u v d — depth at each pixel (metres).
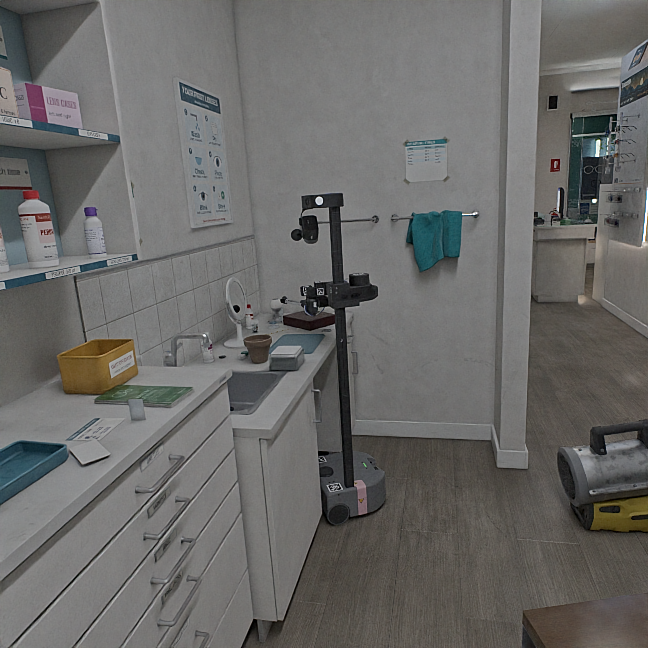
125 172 1.319
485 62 2.450
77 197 1.365
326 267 2.864
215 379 1.327
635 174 4.649
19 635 0.719
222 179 2.455
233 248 2.591
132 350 1.371
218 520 1.364
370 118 2.621
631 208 4.751
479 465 2.642
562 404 3.316
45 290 1.365
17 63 1.264
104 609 0.909
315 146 2.714
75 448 0.965
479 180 2.585
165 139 1.969
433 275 2.750
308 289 2.276
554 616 1.150
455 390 2.882
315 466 2.052
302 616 1.751
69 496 0.817
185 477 1.189
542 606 1.732
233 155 2.622
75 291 1.477
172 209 2.018
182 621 1.171
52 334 1.389
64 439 1.026
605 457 2.035
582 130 8.572
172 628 1.128
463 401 2.888
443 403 2.916
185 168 2.107
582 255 6.038
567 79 8.434
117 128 1.294
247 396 1.974
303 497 1.869
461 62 2.471
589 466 2.022
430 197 2.655
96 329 1.553
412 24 2.475
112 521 0.924
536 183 8.916
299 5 2.560
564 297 6.201
